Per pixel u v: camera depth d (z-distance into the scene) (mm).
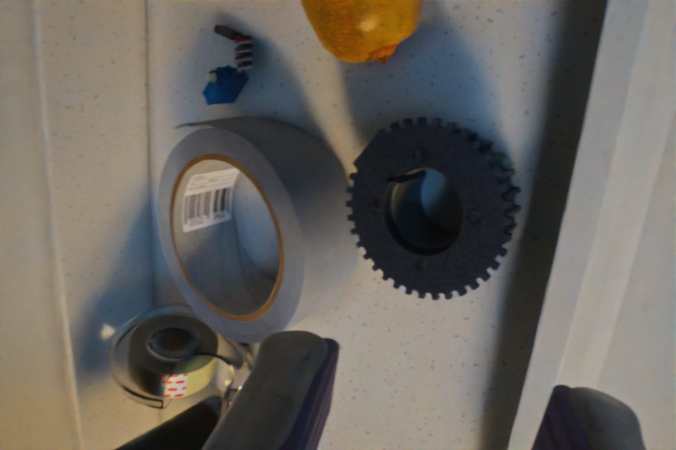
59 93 277
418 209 218
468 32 194
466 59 197
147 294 371
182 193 260
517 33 183
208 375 300
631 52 134
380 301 249
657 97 155
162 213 268
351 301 261
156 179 342
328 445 297
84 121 295
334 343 83
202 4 278
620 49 135
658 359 175
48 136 279
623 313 179
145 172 341
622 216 168
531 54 182
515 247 202
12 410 315
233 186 291
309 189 220
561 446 72
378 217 199
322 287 232
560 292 161
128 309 360
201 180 264
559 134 183
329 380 76
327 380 76
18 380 313
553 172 187
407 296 239
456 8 195
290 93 254
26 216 291
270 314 233
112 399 369
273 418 63
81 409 348
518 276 204
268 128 241
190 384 289
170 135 321
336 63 234
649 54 142
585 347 184
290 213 211
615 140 141
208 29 279
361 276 253
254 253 297
